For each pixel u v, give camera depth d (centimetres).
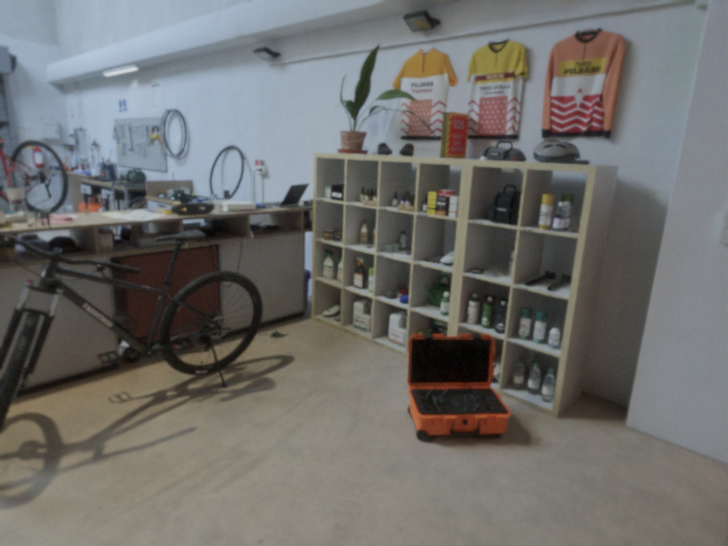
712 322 237.7
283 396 292.0
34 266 266.9
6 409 197.2
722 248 230.4
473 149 344.8
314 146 461.6
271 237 389.6
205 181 615.1
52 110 931.8
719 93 222.3
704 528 199.6
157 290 268.7
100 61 722.6
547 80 296.7
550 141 277.3
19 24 869.3
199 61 581.5
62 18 886.0
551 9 293.8
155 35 590.7
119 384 298.4
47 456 228.0
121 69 685.7
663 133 263.4
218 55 551.3
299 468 226.8
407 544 185.3
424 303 358.1
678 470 236.8
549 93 297.4
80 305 239.7
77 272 233.9
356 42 405.4
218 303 361.6
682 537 194.3
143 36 613.4
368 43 396.6
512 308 293.1
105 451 233.4
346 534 188.9
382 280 372.6
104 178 737.7
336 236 416.2
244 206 364.4
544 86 303.7
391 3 350.8
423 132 365.8
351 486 216.1
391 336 370.4
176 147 655.3
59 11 891.4
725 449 242.1
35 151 912.4
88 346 301.5
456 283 314.5
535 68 305.9
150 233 329.9
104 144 836.6
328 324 411.6
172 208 327.2
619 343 295.9
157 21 638.6
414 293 346.5
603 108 279.2
